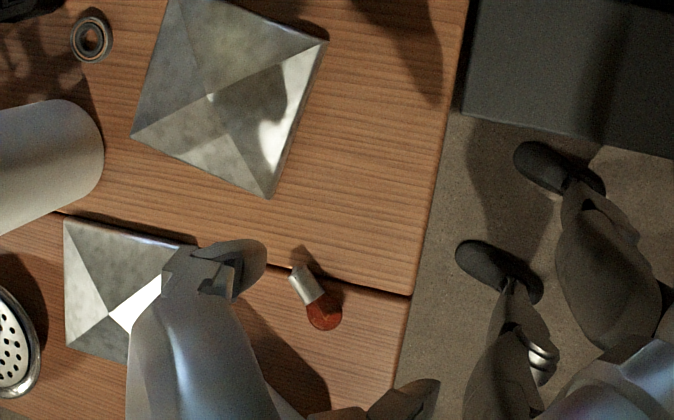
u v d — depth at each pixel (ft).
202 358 0.648
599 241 2.300
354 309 1.383
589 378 0.611
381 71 1.239
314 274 1.408
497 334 3.301
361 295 1.371
